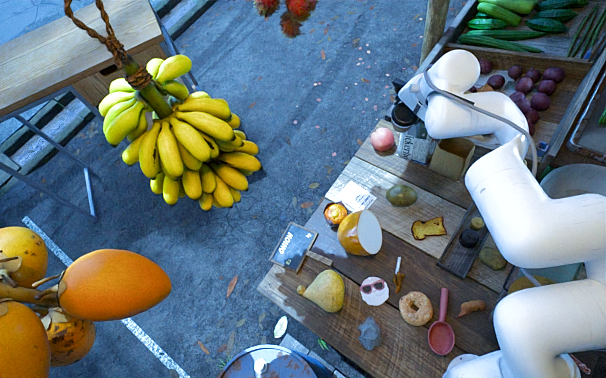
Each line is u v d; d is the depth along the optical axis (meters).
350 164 1.287
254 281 2.004
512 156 0.515
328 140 2.349
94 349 1.996
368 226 1.076
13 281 0.534
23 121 2.148
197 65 2.944
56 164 2.727
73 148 2.772
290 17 0.735
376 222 1.114
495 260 1.002
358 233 1.029
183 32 3.190
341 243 1.072
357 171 1.268
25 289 0.549
